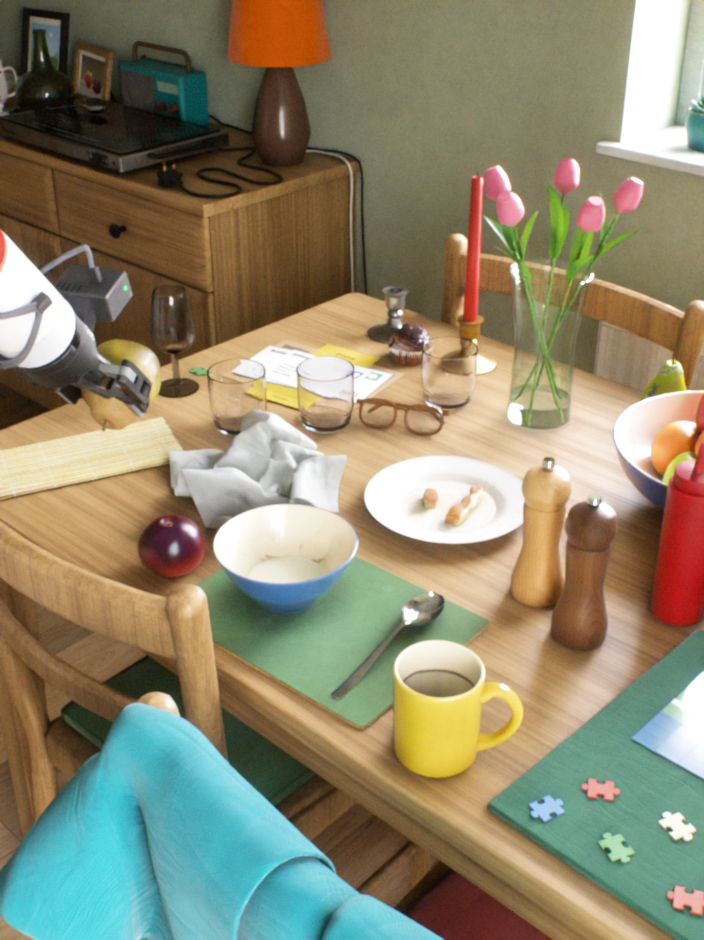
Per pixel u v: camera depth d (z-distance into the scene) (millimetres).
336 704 1127
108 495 1473
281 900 792
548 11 2119
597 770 1047
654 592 1247
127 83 2804
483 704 1135
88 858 905
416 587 1294
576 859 959
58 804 937
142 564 1341
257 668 1176
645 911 915
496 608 1268
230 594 1282
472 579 1315
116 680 1597
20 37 3302
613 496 1471
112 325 2675
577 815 1001
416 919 1257
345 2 2439
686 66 2177
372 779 1063
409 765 1051
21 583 1195
